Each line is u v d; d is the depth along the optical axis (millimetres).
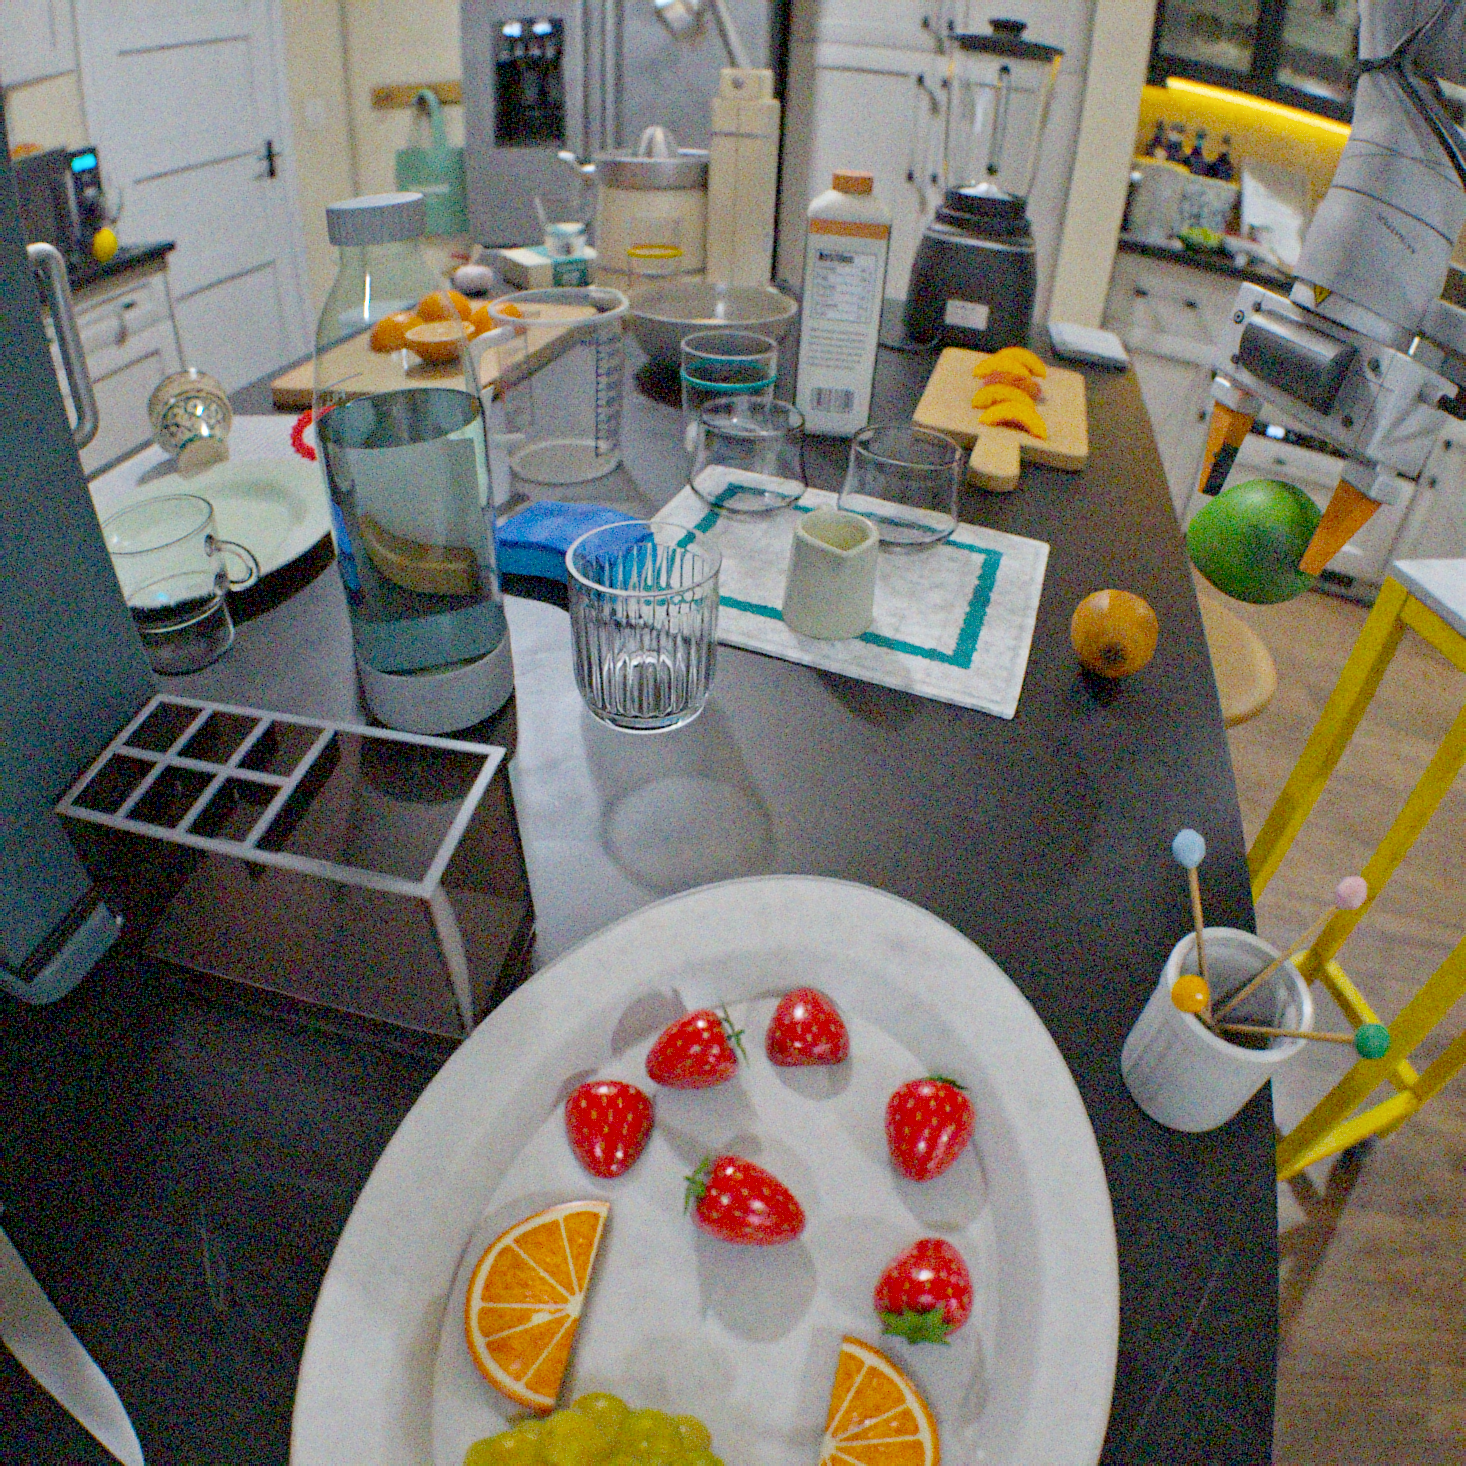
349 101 3043
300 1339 259
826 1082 341
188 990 360
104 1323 250
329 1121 323
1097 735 518
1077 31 1849
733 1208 274
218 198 2654
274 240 2971
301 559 644
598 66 2135
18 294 251
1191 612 632
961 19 1922
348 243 345
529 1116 320
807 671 553
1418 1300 1005
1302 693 2160
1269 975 319
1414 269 328
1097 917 414
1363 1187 1161
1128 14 1744
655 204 1067
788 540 671
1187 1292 278
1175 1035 311
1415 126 297
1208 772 496
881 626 587
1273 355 391
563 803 461
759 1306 274
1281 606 2501
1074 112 1987
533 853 435
